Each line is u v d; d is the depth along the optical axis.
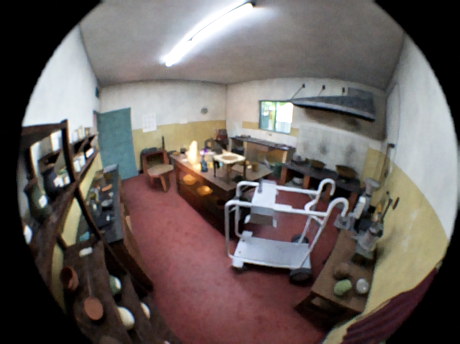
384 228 0.908
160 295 0.998
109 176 1.557
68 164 0.338
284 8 0.618
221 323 0.824
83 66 0.583
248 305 1.035
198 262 1.531
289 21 0.847
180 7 0.570
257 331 0.739
